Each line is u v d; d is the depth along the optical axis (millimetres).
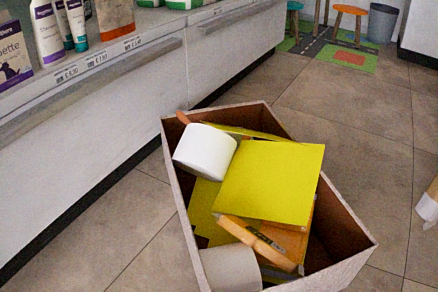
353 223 550
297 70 1529
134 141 795
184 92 935
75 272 612
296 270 591
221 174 675
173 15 817
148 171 900
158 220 750
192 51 897
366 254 484
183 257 663
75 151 619
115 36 643
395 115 1182
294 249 613
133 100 739
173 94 886
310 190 617
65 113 564
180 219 734
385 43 2023
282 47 1825
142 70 731
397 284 577
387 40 2007
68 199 637
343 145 1006
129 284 600
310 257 654
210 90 1080
